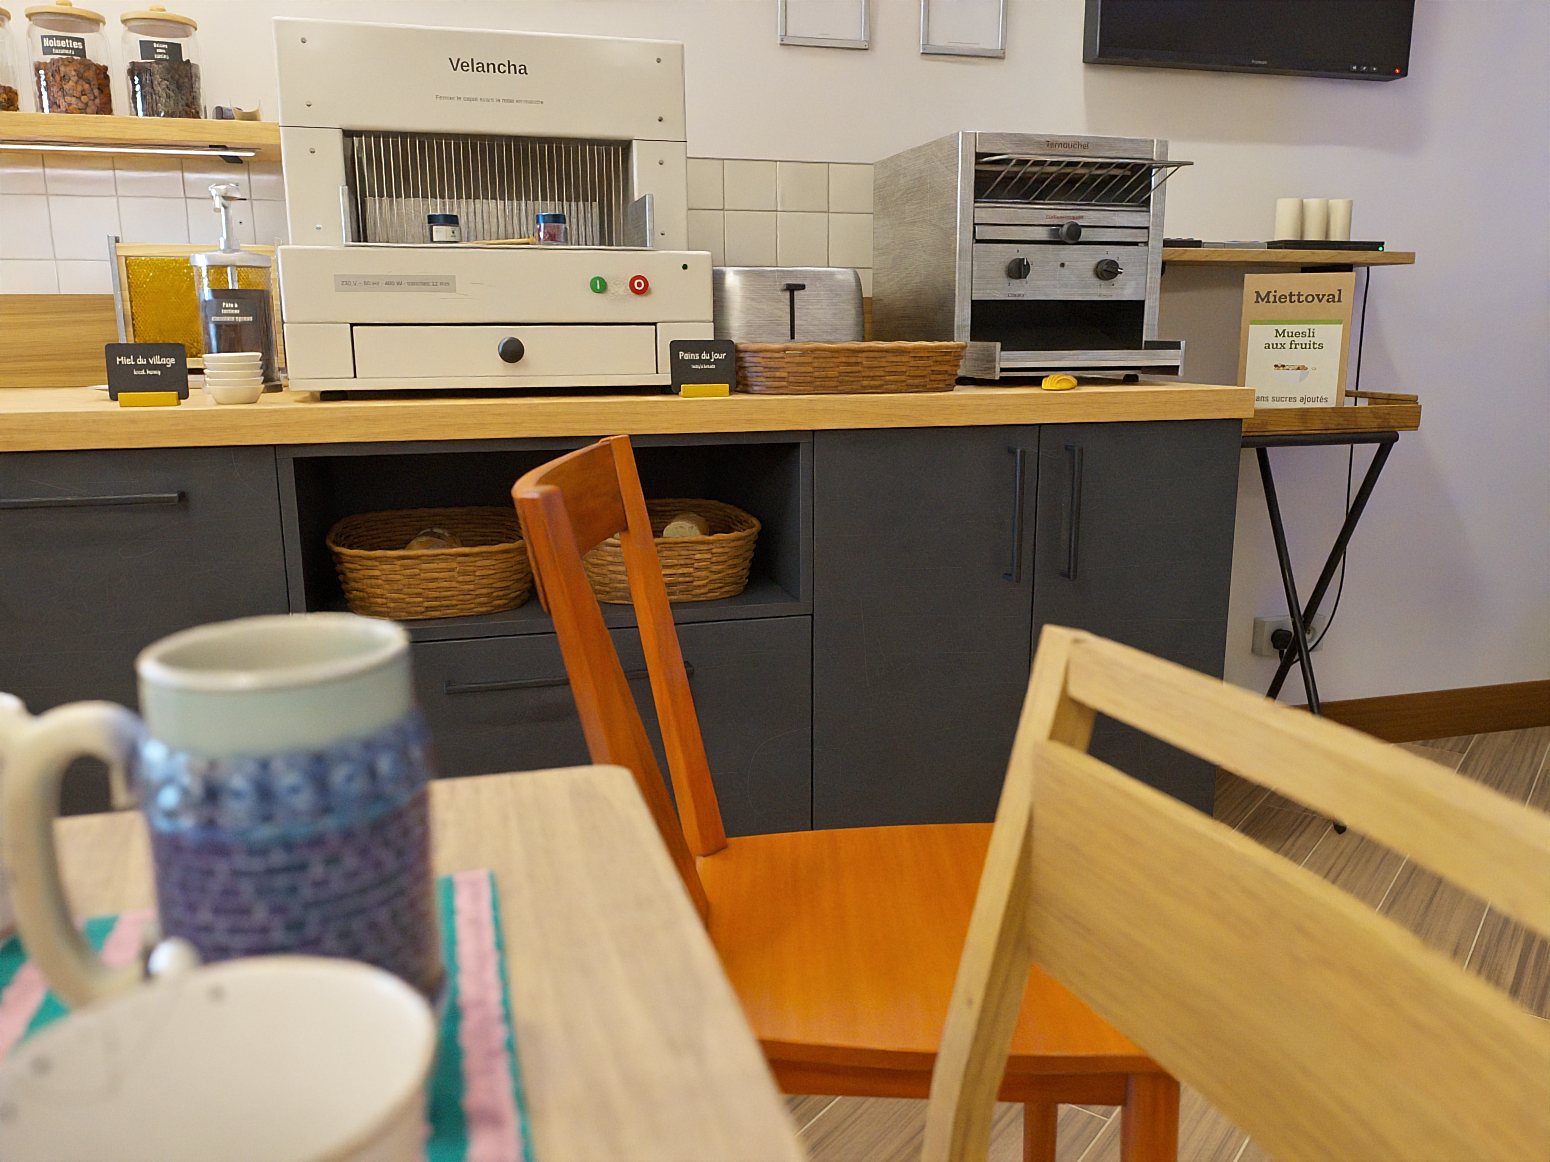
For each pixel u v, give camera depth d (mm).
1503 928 2056
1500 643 3009
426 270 1585
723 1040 427
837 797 1832
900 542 1777
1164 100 2477
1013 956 674
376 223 1989
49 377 2013
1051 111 2416
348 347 1577
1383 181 2656
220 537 1522
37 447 1427
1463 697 2996
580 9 2141
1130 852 584
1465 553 2923
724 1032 432
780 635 1755
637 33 2175
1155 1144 957
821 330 2047
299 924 346
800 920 1132
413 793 367
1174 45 2395
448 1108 384
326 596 1798
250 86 2026
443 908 516
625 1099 395
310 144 1661
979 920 689
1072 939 634
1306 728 507
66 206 1983
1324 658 2870
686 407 1629
